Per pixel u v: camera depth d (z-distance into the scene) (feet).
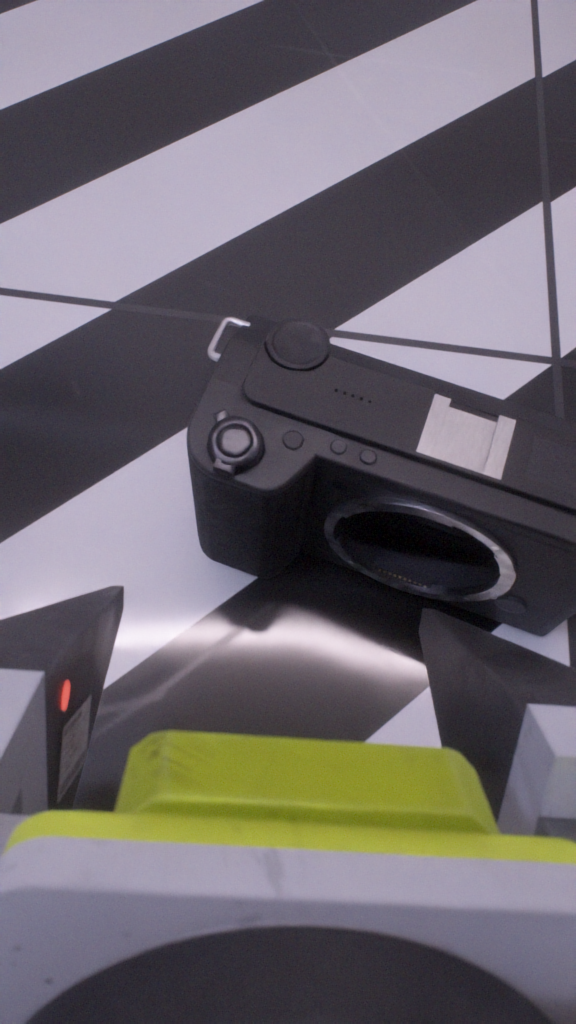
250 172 1.006
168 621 0.729
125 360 0.860
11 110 1.029
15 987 0.198
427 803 0.217
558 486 0.573
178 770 0.220
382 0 1.194
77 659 0.392
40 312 0.882
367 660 0.724
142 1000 0.178
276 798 0.213
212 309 0.900
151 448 0.812
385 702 0.708
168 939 0.193
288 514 0.633
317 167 1.018
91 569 0.747
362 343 0.892
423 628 0.538
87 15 1.131
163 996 0.177
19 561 0.746
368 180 1.014
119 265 0.921
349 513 0.637
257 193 0.990
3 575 0.739
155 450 0.811
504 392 0.874
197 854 0.199
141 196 0.974
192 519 0.778
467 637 0.465
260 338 0.632
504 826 0.357
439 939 0.196
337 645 0.729
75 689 0.393
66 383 0.841
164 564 0.754
